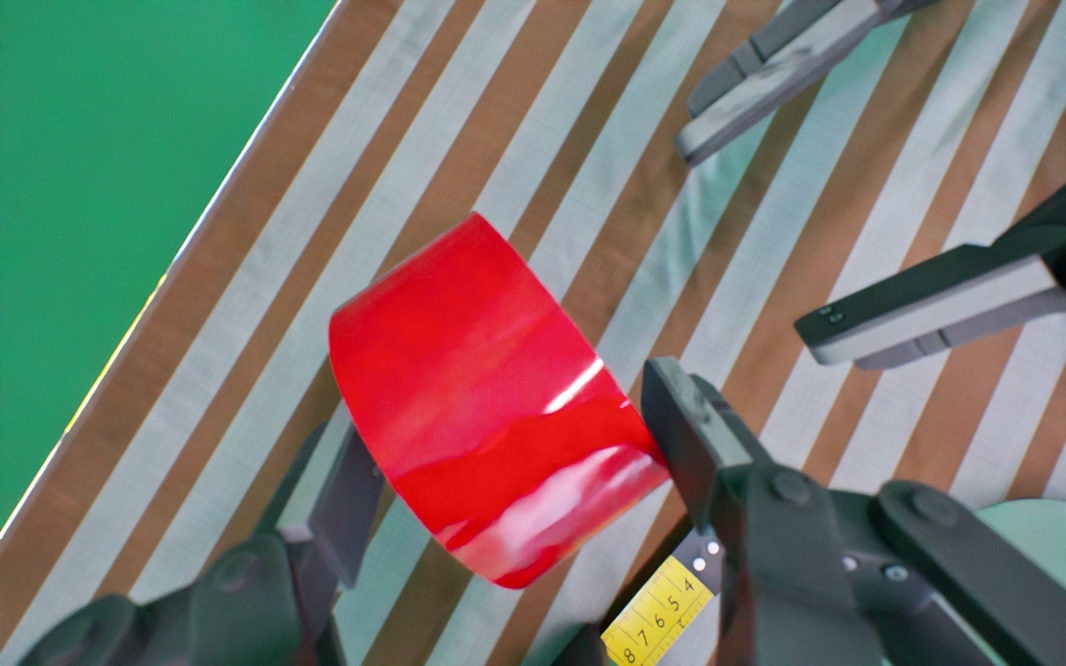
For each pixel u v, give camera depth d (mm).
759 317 186
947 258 84
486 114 196
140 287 183
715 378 183
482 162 194
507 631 175
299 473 79
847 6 68
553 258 189
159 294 191
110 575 180
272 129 197
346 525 75
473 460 78
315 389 186
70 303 160
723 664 56
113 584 179
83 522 182
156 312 190
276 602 53
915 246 187
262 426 184
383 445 79
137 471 183
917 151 191
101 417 186
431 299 88
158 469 183
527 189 193
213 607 53
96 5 126
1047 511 163
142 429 185
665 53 198
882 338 80
